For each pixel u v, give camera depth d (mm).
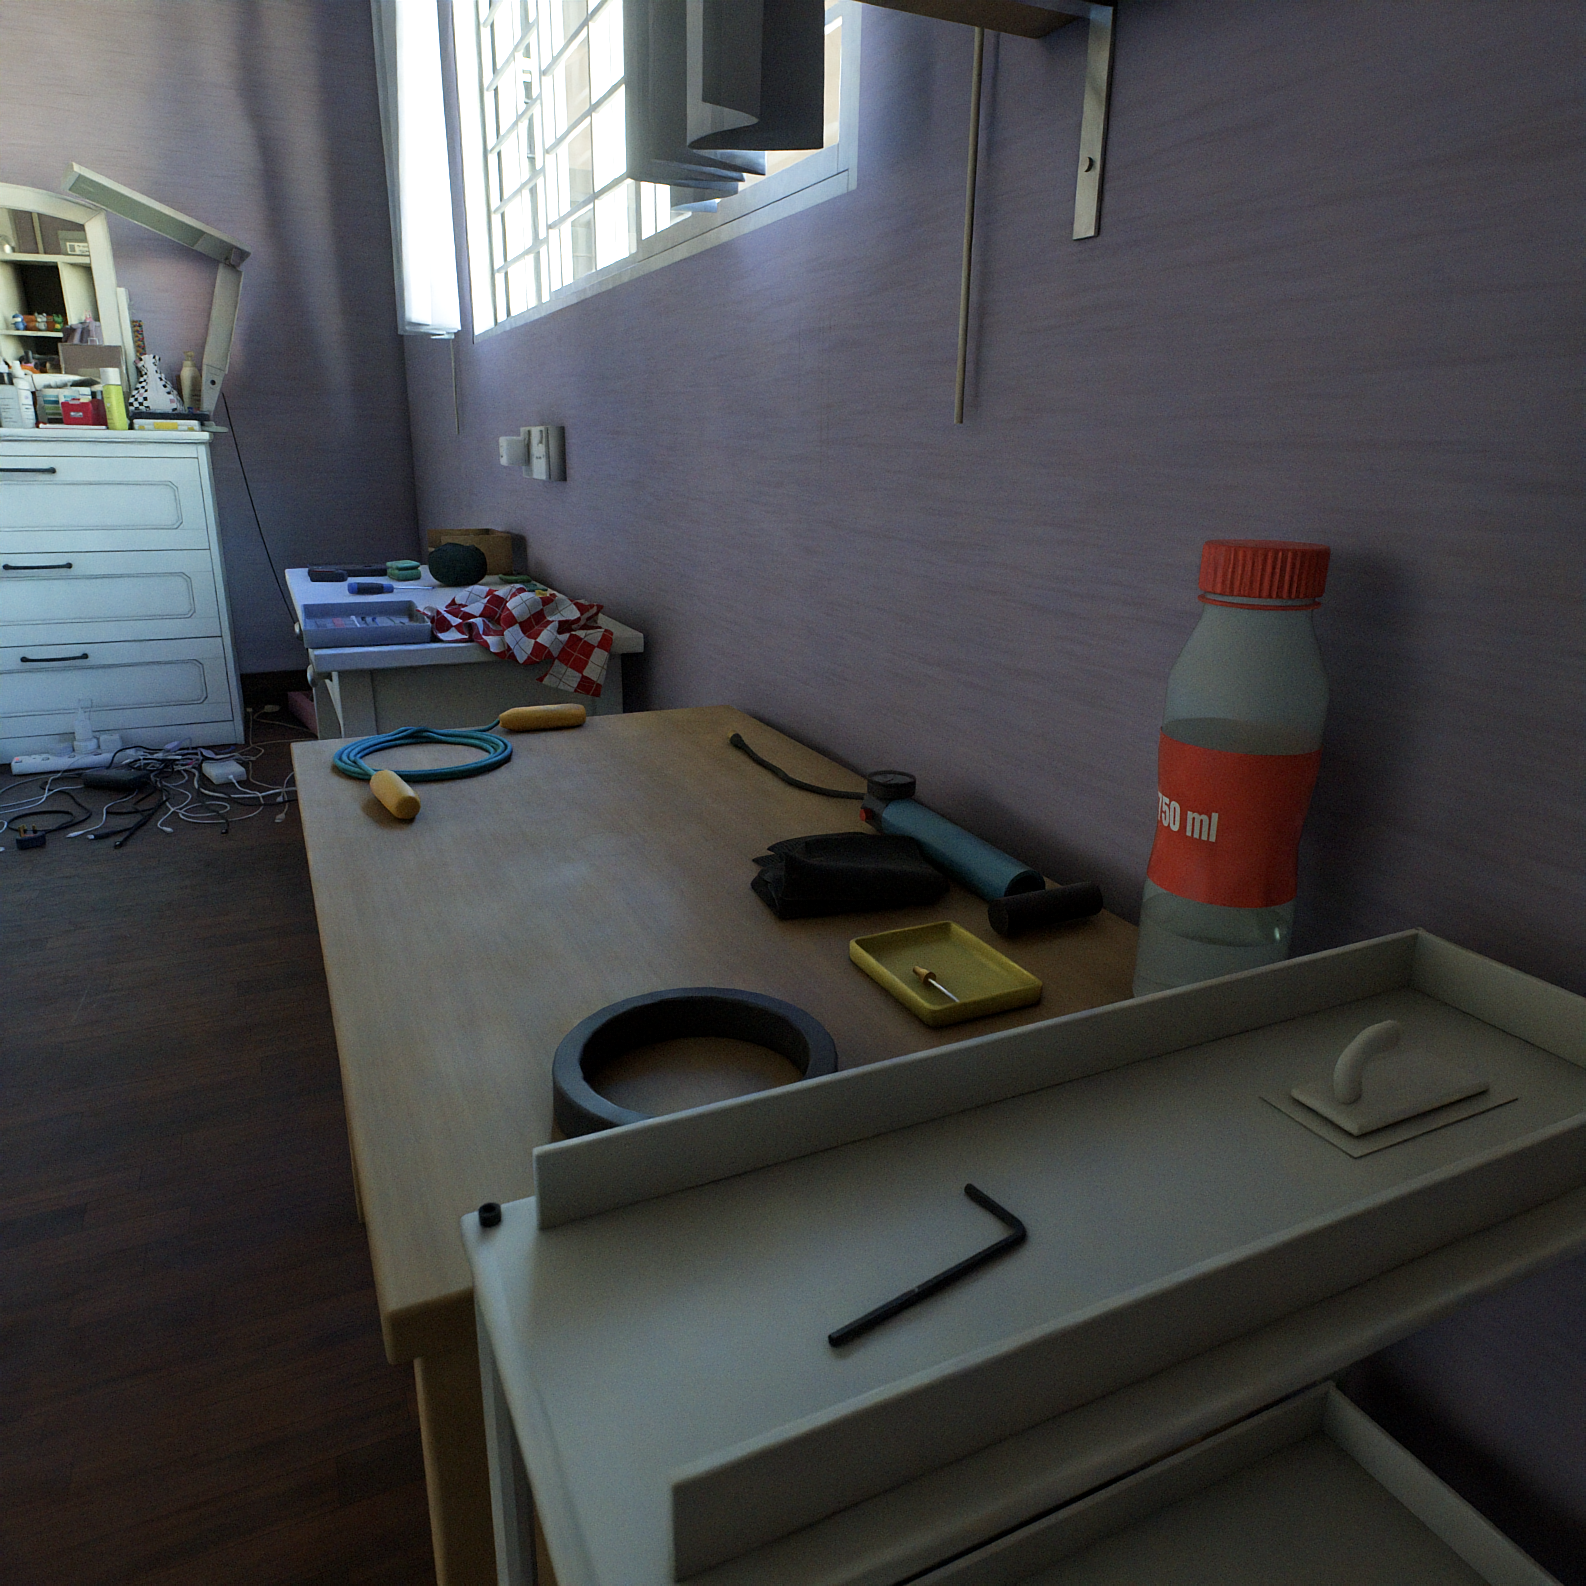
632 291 1435
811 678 1089
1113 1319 262
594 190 1625
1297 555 485
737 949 633
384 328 3345
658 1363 277
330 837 800
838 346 966
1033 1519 651
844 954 629
